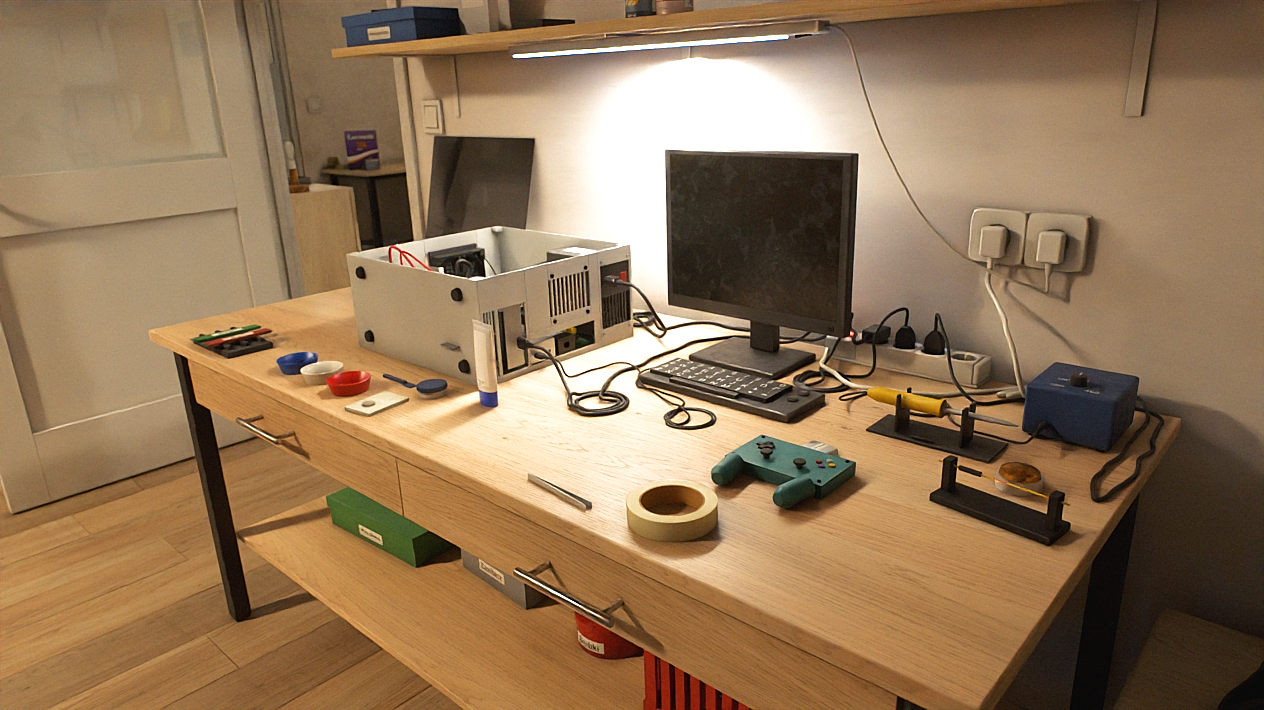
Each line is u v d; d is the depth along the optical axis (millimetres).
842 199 1274
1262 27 1028
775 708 863
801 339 1575
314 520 2050
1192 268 1141
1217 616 1229
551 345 1493
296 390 1416
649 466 1089
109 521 2541
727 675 900
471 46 1714
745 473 1055
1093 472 1029
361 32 1947
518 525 1101
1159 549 1260
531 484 1051
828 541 898
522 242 1803
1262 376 1118
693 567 860
